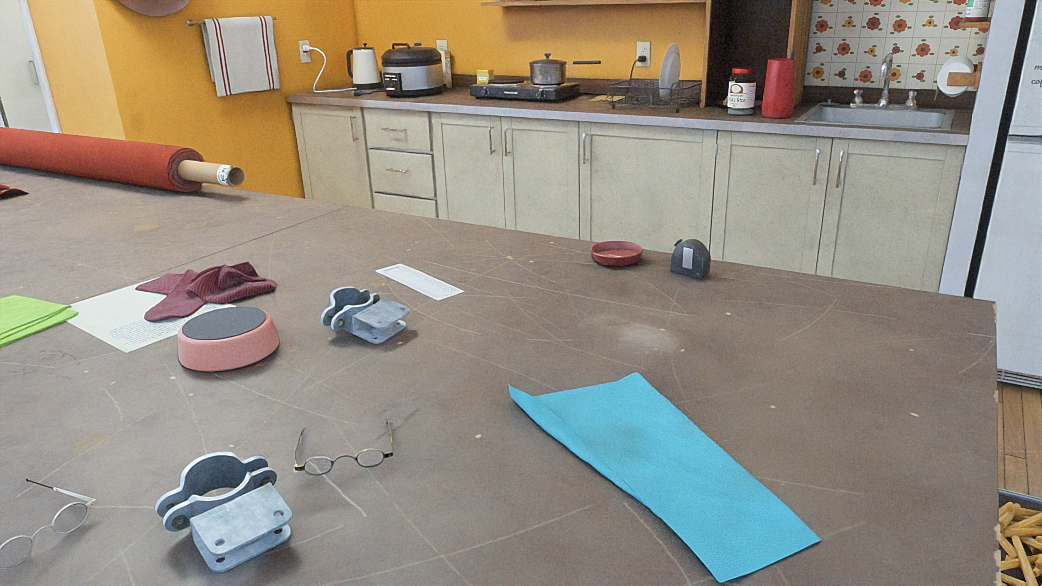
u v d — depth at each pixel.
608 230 3.300
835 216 2.787
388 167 3.814
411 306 1.328
